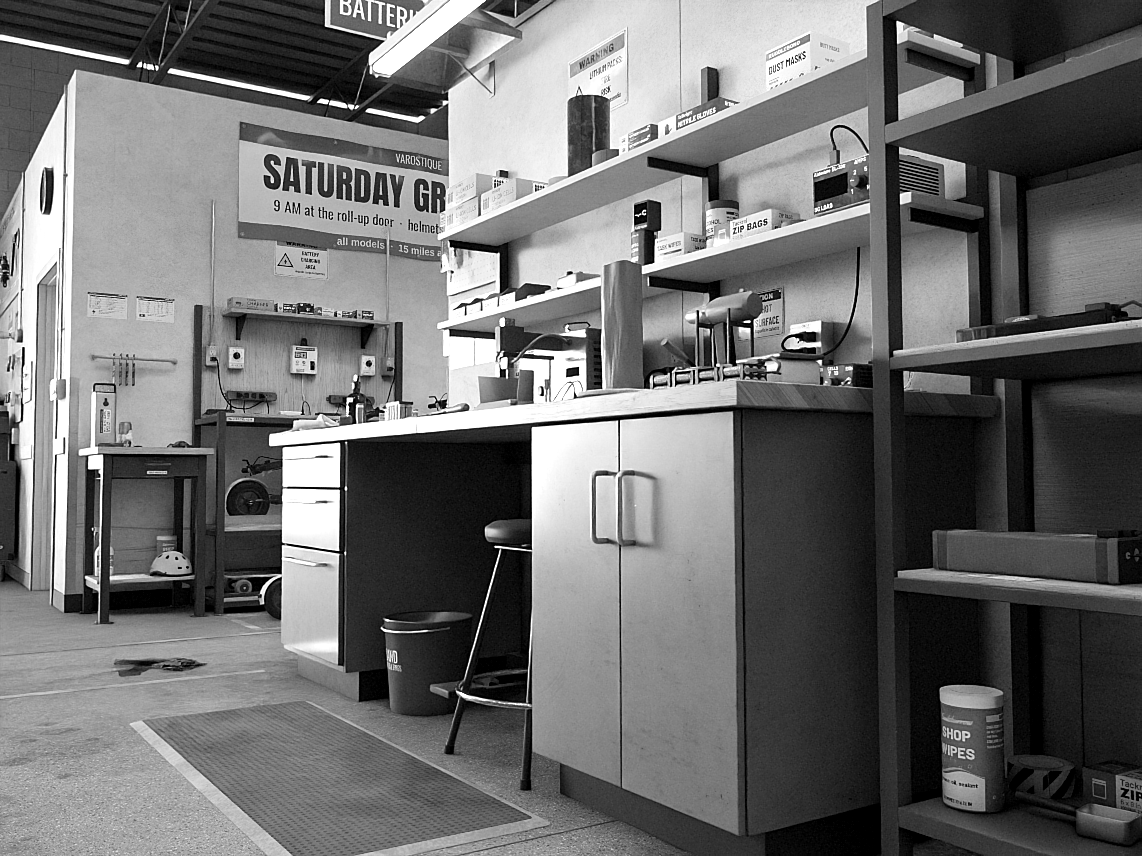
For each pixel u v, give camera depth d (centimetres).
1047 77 169.0
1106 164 207.2
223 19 964.9
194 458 568.0
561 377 320.0
